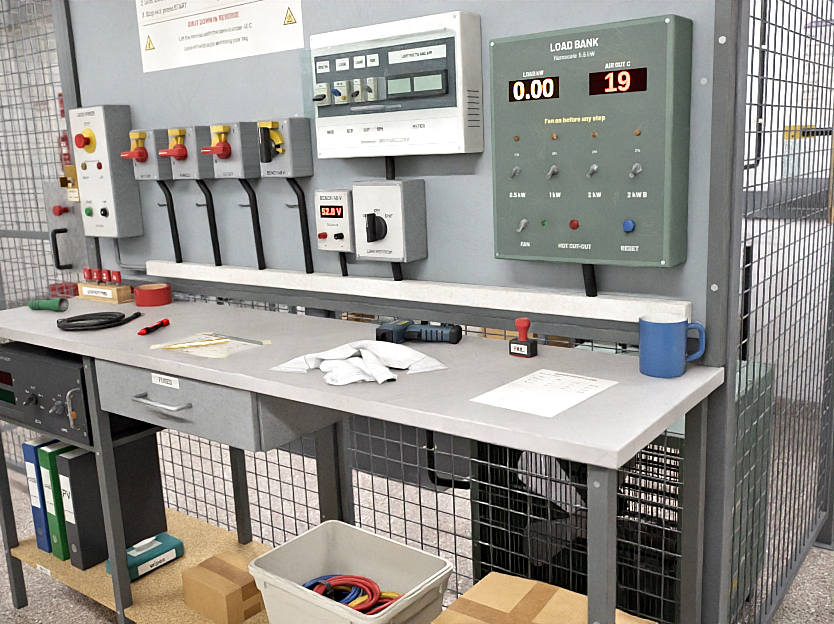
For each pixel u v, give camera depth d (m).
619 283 1.474
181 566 2.136
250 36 1.927
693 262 1.385
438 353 1.560
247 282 2.050
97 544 2.158
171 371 1.600
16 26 6.809
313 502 2.939
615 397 1.245
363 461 3.296
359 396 1.308
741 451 1.904
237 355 1.615
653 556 2.132
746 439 1.931
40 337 1.897
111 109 2.221
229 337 1.778
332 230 1.816
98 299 2.319
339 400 1.325
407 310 1.787
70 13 2.356
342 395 1.320
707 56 1.307
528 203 1.455
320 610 1.602
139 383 1.700
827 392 2.303
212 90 2.045
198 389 1.576
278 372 1.474
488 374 1.401
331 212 1.807
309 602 1.618
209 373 1.525
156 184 2.261
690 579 1.440
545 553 1.975
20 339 1.960
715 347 1.374
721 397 1.420
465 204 1.646
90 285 2.337
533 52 1.393
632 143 1.317
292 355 1.595
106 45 2.279
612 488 1.081
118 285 2.287
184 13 2.054
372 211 1.695
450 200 1.666
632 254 1.354
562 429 1.116
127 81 2.252
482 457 1.985
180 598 1.980
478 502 1.832
